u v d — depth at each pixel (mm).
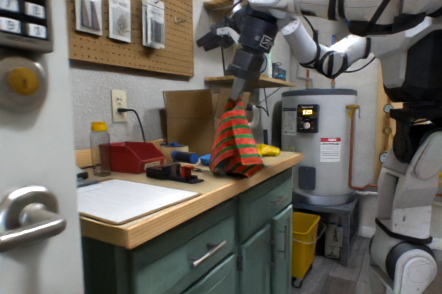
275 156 1246
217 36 936
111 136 1147
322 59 1027
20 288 341
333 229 2337
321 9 662
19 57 318
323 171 2271
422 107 893
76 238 398
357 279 2054
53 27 358
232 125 794
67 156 381
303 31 973
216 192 724
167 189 726
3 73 306
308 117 2224
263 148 1302
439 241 2461
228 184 784
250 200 968
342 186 2310
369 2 600
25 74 319
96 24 1010
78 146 1032
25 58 323
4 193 322
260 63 842
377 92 2565
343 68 1065
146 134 1303
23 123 335
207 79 1652
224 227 826
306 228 2195
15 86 311
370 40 1064
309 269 2162
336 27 2662
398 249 926
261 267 1098
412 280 900
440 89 838
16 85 312
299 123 2260
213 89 1744
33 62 330
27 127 339
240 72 790
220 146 836
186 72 1483
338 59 1030
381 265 980
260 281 1097
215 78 1628
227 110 857
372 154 2635
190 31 1492
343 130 2255
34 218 324
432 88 836
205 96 1186
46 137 357
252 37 778
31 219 326
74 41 974
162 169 838
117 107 1160
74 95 1009
